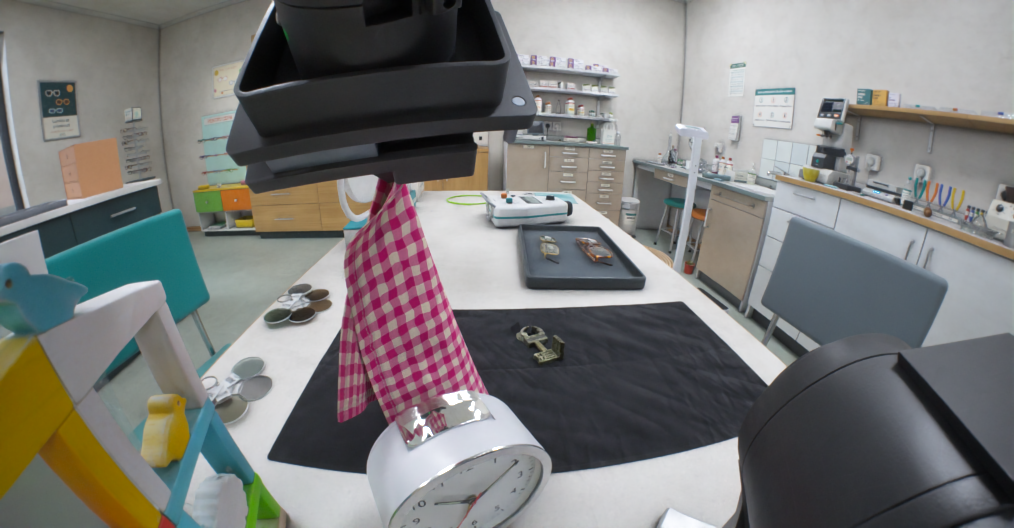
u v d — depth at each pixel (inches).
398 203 6.92
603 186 118.10
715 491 7.54
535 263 23.78
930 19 26.00
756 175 87.67
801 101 66.17
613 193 119.36
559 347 13.84
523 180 115.19
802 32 60.03
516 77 4.43
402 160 4.43
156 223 20.12
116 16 63.01
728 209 77.43
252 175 3.93
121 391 34.41
